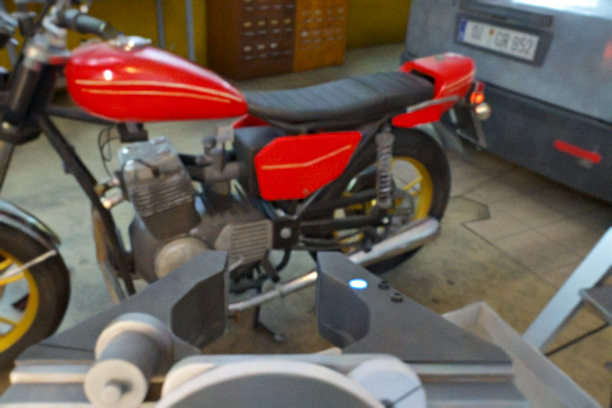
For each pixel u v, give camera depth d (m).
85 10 1.016
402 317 0.140
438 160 1.876
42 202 2.532
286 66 5.055
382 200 1.718
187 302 0.154
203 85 1.299
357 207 1.886
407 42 3.290
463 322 0.623
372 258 1.732
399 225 1.834
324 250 1.849
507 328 0.590
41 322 1.512
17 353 1.525
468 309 0.614
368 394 0.091
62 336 0.124
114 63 1.188
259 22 4.610
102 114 1.253
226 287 0.183
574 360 1.772
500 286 2.130
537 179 3.135
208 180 1.487
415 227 1.771
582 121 2.280
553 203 2.852
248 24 4.536
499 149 2.733
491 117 2.712
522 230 2.560
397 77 1.706
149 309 0.141
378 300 0.151
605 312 0.914
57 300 1.494
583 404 0.509
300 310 1.921
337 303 0.169
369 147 1.720
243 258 1.638
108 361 0.097
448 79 1.644
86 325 0.130
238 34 4.505
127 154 1.440
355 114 1.526
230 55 4.666
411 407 0.094
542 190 2.996
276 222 1.609
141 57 1.226
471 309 0.617
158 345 0.110
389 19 6.690
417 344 0.126
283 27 4.828
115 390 0.095
